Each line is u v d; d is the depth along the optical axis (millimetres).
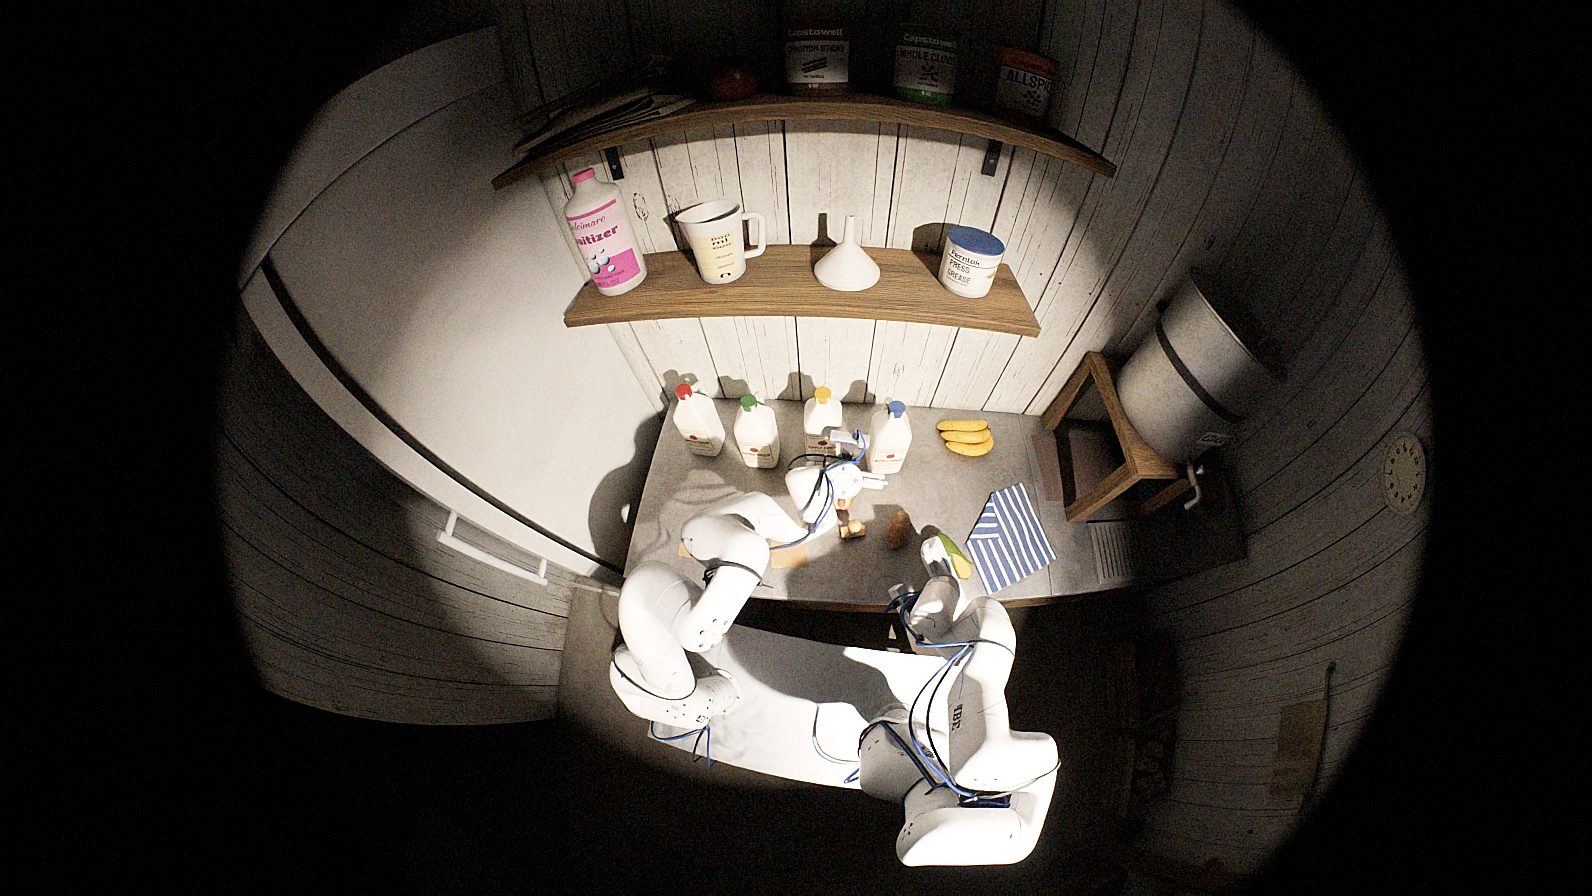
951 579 672
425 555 683
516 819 771
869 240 667
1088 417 1105
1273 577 637
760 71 377
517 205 451
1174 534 884
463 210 329
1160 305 644
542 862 644
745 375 1058
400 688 428
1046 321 793
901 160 514
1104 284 666
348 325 176
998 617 507
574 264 683
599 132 316
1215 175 317
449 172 263
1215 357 439
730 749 733
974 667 442
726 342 942
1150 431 658
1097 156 291
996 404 1102
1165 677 1028
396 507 585
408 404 314
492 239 420
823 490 735
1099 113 337
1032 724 1201
